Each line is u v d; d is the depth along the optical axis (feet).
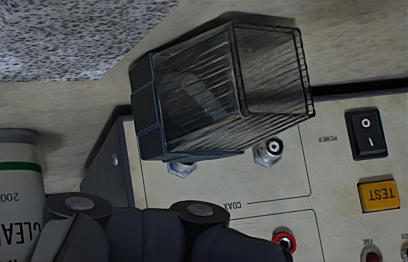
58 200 0.558
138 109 1.141
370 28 1.194
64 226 0.527
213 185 1.344
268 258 0.538
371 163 1.411
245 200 1.350
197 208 0.577
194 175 1.341
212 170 1.350
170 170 1.327
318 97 1.415
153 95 1.110
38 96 1.248
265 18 1.087
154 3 0.777
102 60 0.904
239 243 0.545
